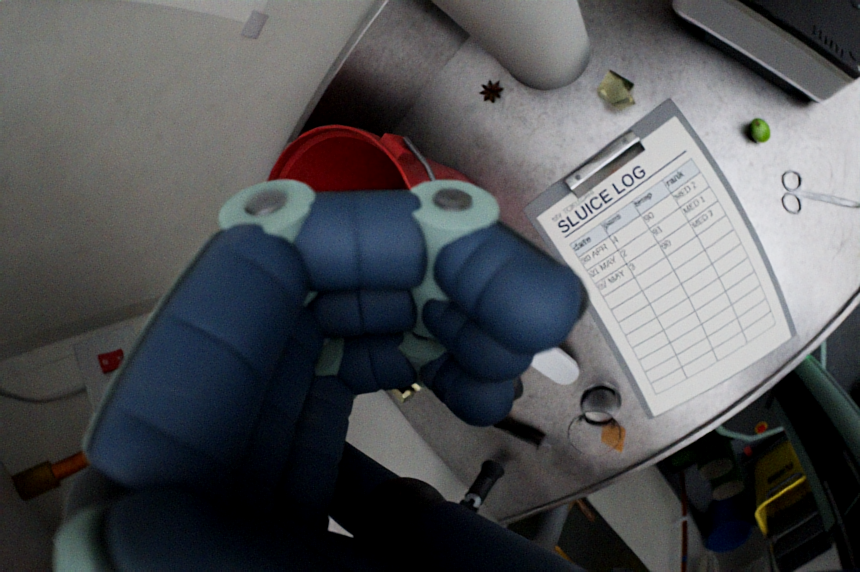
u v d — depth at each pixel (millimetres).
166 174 278
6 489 79
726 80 255
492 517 560
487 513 560
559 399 447
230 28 207
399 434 574
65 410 244
